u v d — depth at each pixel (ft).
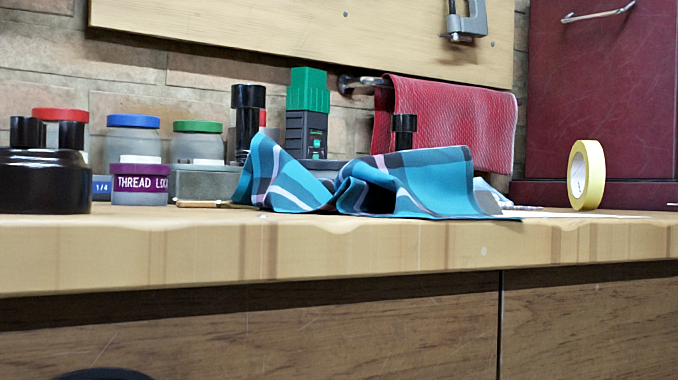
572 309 2.284
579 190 3.597
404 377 1.885
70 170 1.439
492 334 2.075
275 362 1.659
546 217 2.146
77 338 1.402
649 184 4.388
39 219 1.241
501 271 2.103
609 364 2.402
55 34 3.396
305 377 1.707
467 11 4.792
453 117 4.509
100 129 3.523
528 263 1.962
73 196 1.446
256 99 3.016
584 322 2.321
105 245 1.299
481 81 4.878
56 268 1.251
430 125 4.372
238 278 1.455
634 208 4.453
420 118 4.335
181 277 1.384
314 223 1.560
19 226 1.216
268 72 4.060
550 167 4.925
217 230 1.426
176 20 3.619
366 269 1.642
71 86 3.446
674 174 4.321
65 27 3.426
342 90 4.326
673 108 4.327
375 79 4.228
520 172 5.287
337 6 4.185
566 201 4.793
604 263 2.171
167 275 1.368
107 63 3.539
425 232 1.744
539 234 1.987
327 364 1.743
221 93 3.899
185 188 2.628
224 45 3.775
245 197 2.217
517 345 2.137
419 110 4.329
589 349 2.338
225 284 1.444
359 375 1.800
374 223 1.654
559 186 4.833
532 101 5.040
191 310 1.538
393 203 2.073
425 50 4.582
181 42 3.763
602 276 2.372
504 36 5.002
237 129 3.043
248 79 3.988
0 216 1.290
